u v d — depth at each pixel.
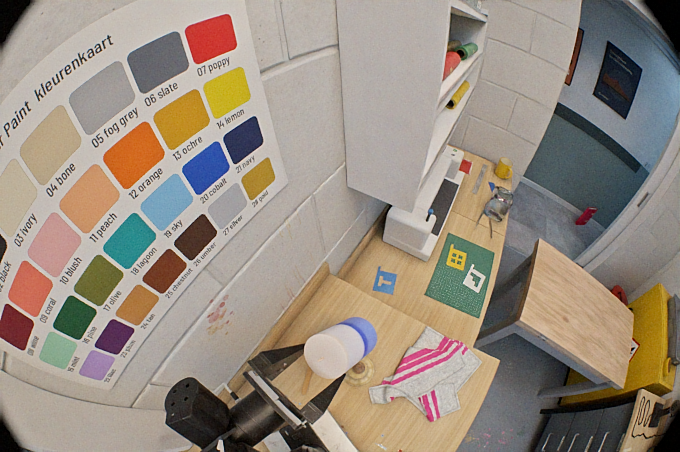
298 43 0.230
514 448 0.753
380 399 0.454
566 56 0.489
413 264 0.830
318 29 0.239
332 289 0.638
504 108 0.929
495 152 1.150
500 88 0.864
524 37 0.576
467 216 0.942
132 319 0.190
